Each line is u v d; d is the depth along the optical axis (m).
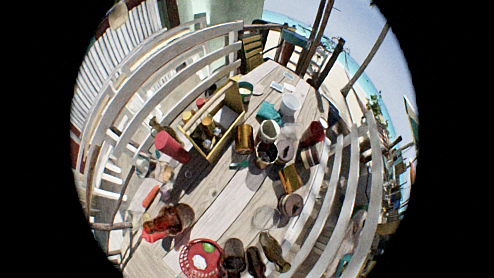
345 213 0.270
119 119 0.502
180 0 0.633
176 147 0.265
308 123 0.532
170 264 0.159
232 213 0.331
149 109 0.461
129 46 0.565
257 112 0.503
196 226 0.290
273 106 0.514
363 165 1.381
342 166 1.369
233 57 0.899
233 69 0.990
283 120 0.522
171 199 0.318
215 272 0.183
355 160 0.394
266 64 0.755
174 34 1.044
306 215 0.562
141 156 0.524
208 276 0.166
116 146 0.280
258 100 0.564
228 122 0.431
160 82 1.733
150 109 0.469
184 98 0.697
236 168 0.406
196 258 0.201
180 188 0.346
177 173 0.370
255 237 0.294
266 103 0.542
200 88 0.785
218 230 0.296
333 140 1.595
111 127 0.278
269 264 0.391
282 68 0.757
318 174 0.703
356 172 0.343
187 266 0.183
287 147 0.344
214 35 0.544
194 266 0.191
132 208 0.233
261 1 1.387
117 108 0.233
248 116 0.514
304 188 0.382
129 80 0.246
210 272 0.191
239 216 0.328
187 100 0.736
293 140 0.478
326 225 0.898
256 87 0.596
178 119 1.521
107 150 0.435
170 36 1.014
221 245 0.267
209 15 1.040
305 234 0.898
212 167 0.399
